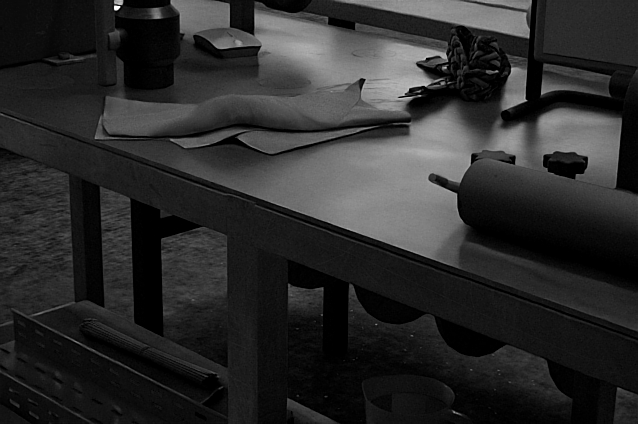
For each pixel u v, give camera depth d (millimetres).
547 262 1013
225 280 3321
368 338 3011
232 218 1176
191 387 2107
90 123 1359
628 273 994
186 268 3392
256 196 1149
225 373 2156
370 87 1522
